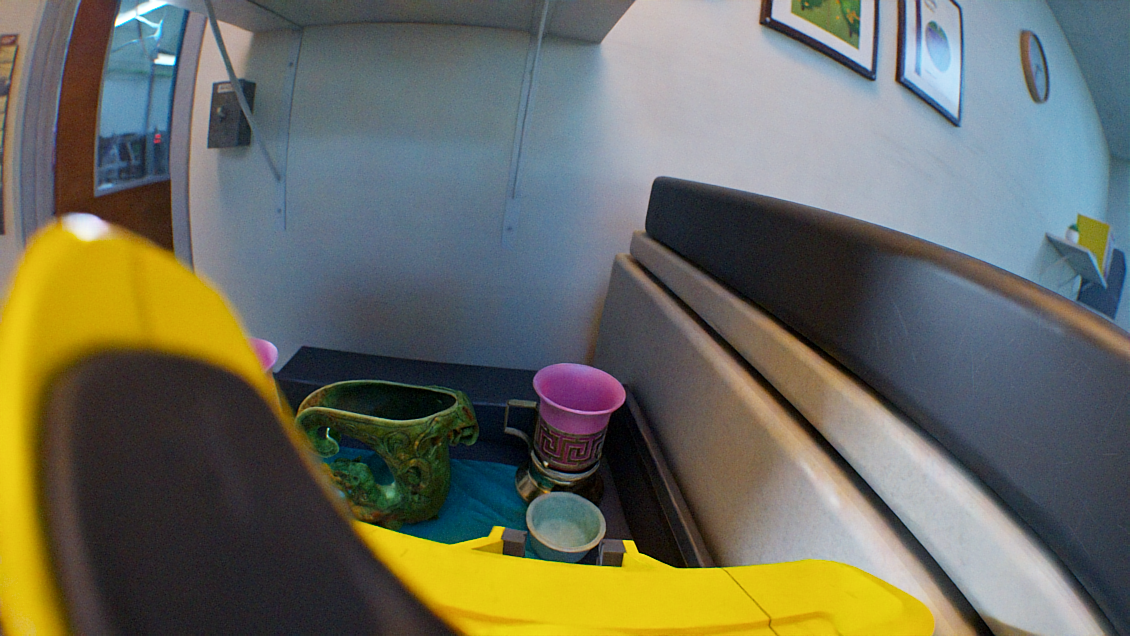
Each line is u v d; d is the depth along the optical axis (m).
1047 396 0.069
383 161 0.584
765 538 0.204
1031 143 0.756
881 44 0.605
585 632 0.056
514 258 0.675
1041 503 0.060
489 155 0.609
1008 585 0.059
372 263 0.640
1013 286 0.090
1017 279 0.091
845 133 0.672
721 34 0.580
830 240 0.199
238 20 0.370
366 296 0.658
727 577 0.102
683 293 0.389
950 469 0.109
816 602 0.080
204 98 0.468
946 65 0.617
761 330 0.260
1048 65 0.642
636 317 0.489
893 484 0.135
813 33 0.577
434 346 0.709
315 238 0.607
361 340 0.684
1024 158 0.772
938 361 0.124
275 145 0.536
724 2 0.557
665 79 0.601
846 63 0.602
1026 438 0.075
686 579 0.102
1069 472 0.052
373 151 0.575
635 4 0.547
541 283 0.697
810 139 0.668
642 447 0.376
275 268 0.610
